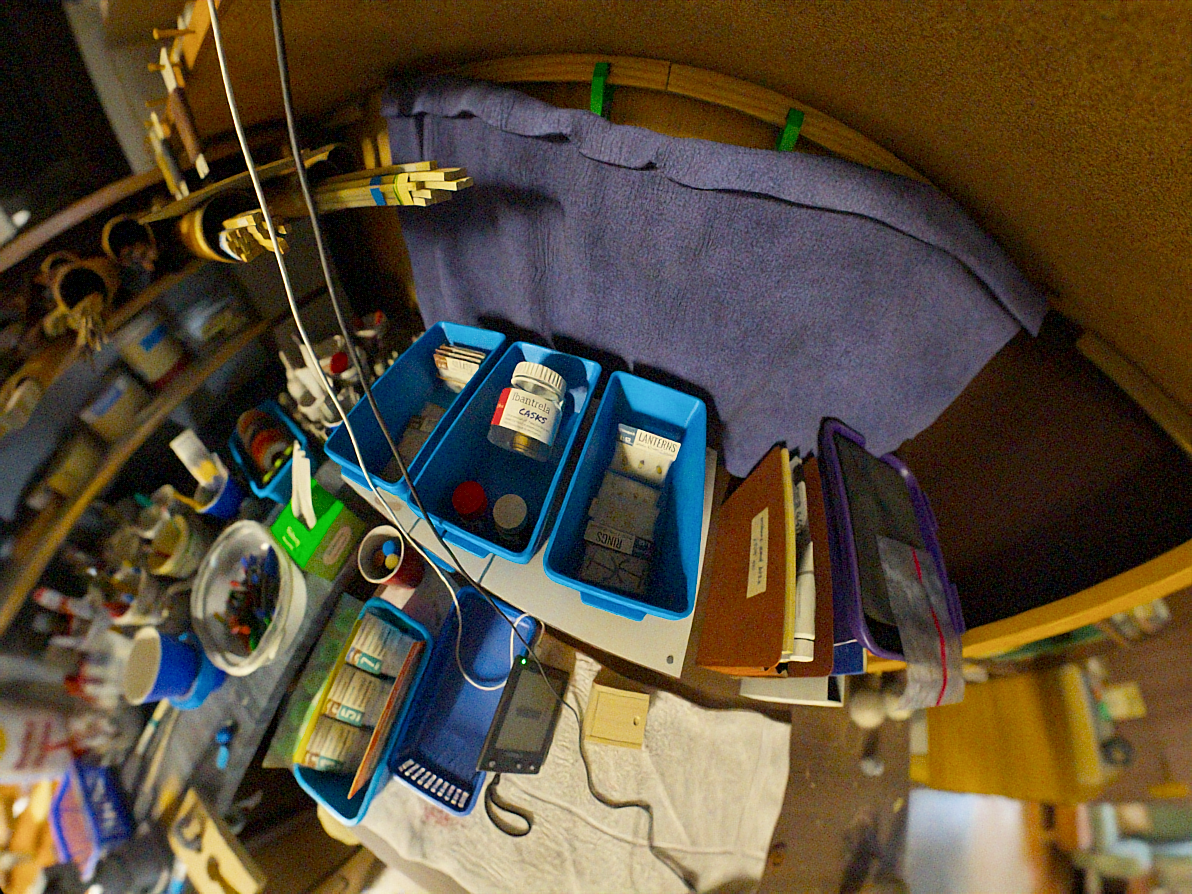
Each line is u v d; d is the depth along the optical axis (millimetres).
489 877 163
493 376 326
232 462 320
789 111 167
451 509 284
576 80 215
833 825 201
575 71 207
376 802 185
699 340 355
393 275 627
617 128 213
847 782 241
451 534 217
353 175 181
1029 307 100
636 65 188
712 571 469
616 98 256
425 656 273
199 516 240
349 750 193
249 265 260
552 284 384
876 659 251
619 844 209
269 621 231
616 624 259
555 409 307
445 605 372
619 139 216
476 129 238
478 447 320
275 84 102
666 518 329
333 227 571
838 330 264
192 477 302
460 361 355
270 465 330
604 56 188
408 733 236
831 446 290
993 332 143
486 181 294
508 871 172
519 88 270
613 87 223
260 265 280
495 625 369
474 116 226
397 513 285
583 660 360
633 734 272
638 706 294
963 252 128
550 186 285
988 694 340
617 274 332
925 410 233
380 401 296
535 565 283
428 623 350
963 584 185
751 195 216
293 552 260
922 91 55
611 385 342
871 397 287
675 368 406
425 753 243
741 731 309
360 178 187
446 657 322
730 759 283
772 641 237
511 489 328
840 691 210
